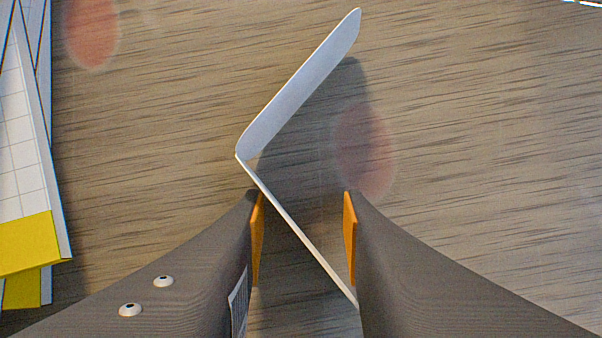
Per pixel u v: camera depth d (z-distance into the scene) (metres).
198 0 0.173
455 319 0.078
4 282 0.156
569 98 0.162
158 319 0.078
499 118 0.162
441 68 0.166
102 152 0.168
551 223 0.157
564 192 0.158
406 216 0.160
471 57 0.165
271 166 0.164
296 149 0.164
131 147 0.167
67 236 0.149
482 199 0.159
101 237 0.164
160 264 0.098
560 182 0.159
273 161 0.164
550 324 0.076
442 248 0.158
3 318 0.162
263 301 0.159
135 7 0.174
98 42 0.173
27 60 0.155
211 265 0.097
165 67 0.170
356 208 0.133
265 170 0.164
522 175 0.160
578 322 0.153
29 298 0.155
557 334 0.074
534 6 0.167
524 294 0.155
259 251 0.138
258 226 0.135
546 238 0.157
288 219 0.143
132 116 0.169
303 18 0.170
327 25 0.169
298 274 0.159
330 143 0.164
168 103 0.169
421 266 0.097
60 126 0.169
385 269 0.096
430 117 0.164
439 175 0.161
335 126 0.165
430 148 0.162
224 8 0.172
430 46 0.167
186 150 0.166
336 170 0.163
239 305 0.100
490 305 0.082
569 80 0.163
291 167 0.164
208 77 0.169
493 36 0.166
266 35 0.170
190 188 0.165
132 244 0.163
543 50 0.165
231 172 0.165
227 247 0.107
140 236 0.163
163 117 0.168
